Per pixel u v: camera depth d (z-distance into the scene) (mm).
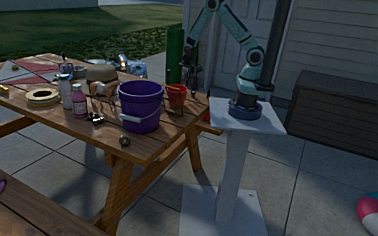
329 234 1584
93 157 2100
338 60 2739
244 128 1135
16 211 1050
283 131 1135
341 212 1751
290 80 3052
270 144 2463
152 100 1000
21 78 1532
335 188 1965
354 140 2362
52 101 1276
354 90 2305
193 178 1956
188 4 3282
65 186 1791
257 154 2300
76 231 986
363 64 2646
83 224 1016
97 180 1866
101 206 1656
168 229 1536
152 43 6088
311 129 2512
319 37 2738
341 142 2424
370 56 2590
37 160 2024
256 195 1822
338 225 1650
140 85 1141
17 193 1135
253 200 1777
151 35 7025
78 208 1629
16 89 1392
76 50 5081
